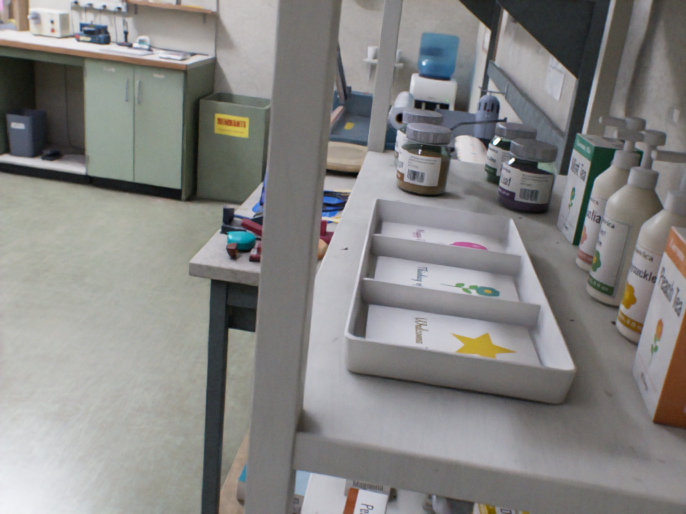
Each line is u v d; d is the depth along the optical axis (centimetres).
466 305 59.7
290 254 38.8
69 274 345.1
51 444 224.6
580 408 49.3
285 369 41.2
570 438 45.6
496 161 106.5
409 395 48.3
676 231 50.2
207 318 318.4
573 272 75.2
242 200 483.8
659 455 45.0
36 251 366.6
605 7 118.9
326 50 34.9
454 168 115.4
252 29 489.4
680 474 43.4
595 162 80.6
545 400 49.0
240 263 146.0
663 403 48.0
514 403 48.9
